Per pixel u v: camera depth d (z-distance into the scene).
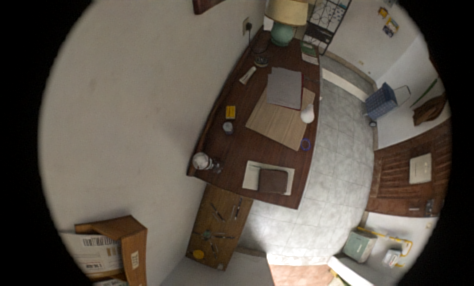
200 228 0.690
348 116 1.443
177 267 0.488
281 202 0.463
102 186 0.116
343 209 1.143
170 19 0.139
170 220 0.402
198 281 0.434
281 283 0.900
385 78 1.046
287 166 0.498
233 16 0.335
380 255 0.405
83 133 0.074
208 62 0.355
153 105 0.215
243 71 0.613
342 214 1.127
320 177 1.251
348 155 1.308
